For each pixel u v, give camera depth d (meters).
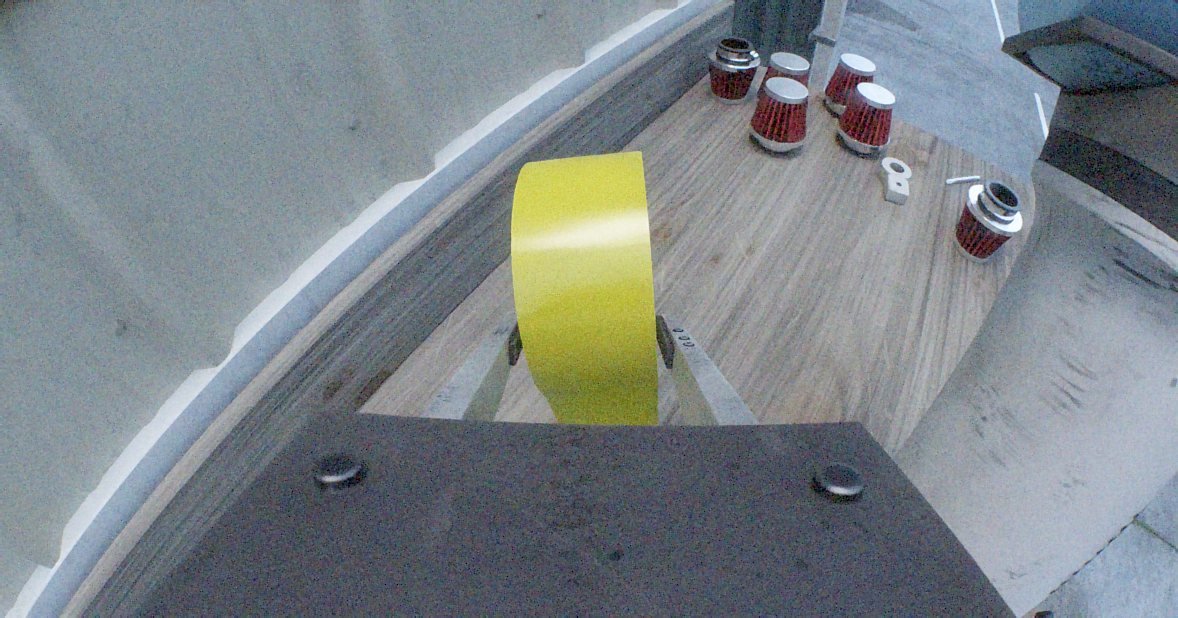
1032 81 2.436
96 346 0.236
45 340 0.199
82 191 0.184
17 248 0.169
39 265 0.185
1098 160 0.051
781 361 0.410
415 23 0.338
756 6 0.890
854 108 0.528
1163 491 0.865
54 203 0.172
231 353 0.320
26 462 0.203
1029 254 0.077
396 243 0.388
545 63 0.487
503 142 0.467
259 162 0.293
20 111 0.134
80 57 0.159
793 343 0.419
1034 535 0.068
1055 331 0.065
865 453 0.055
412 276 0.399
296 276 0.357
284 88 0.278
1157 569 0.735
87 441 0.246
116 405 0.261
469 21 0.379
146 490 0.284
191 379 0.309
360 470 0.051
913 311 0.425
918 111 2.108
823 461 0.054
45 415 0.212
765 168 0.558
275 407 0.331
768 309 0.442
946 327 0.410
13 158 0.143
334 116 0.326
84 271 0.213
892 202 0.514
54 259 0.192
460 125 0.438
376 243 0.396
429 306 0.436
